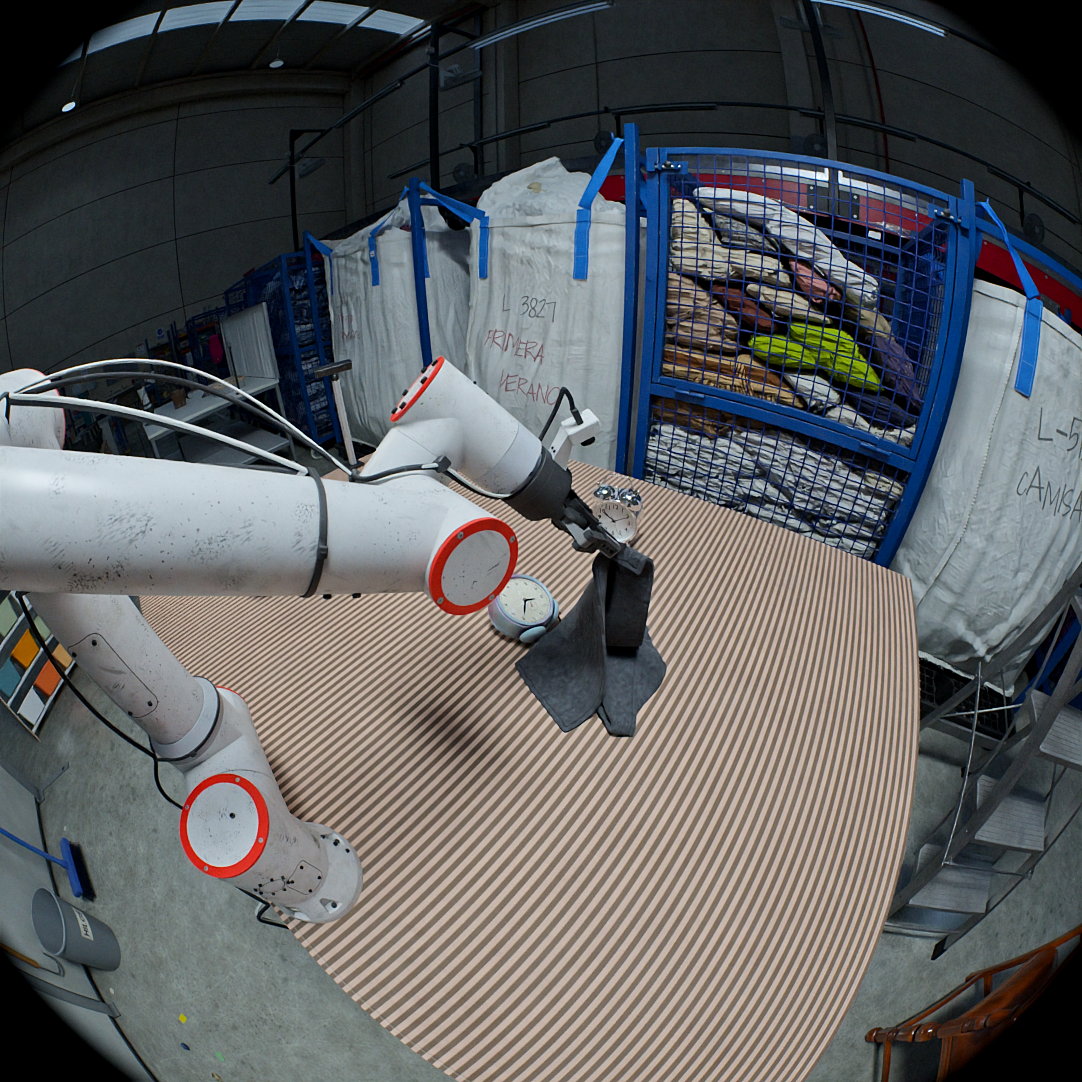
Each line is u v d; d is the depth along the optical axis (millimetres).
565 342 1609
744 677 645
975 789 500
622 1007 253
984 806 415
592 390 1672
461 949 322
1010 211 1688
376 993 255
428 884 392
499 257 1595
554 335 1617
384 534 248
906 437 871
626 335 1411
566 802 493
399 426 364
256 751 370
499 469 402
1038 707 402
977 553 857
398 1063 387
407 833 449
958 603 954
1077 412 428
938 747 1003
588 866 416
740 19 2266
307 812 454
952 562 954
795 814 433
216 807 268
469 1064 185
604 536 489
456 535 275
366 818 461
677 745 555
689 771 518
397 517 258
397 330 2188
